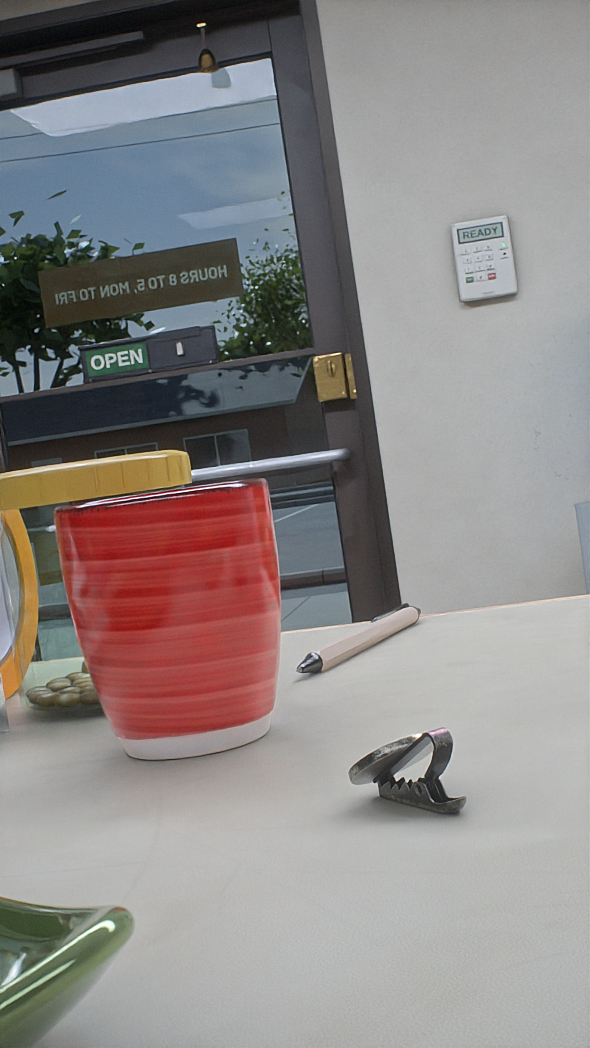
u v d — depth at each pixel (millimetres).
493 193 2820
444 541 2890
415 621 640
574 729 379
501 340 2840
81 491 501
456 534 2885
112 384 3129
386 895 262
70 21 2931
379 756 320
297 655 595
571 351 2820
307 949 240
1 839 348
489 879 263
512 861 272
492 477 2864
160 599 400
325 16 2846
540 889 253
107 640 408
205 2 2927
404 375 2877
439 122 2826
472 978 217
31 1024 162
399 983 219
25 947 213
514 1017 200
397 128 2841
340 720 438
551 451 2841
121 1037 213
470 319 2847
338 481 3062
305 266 3038
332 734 418
